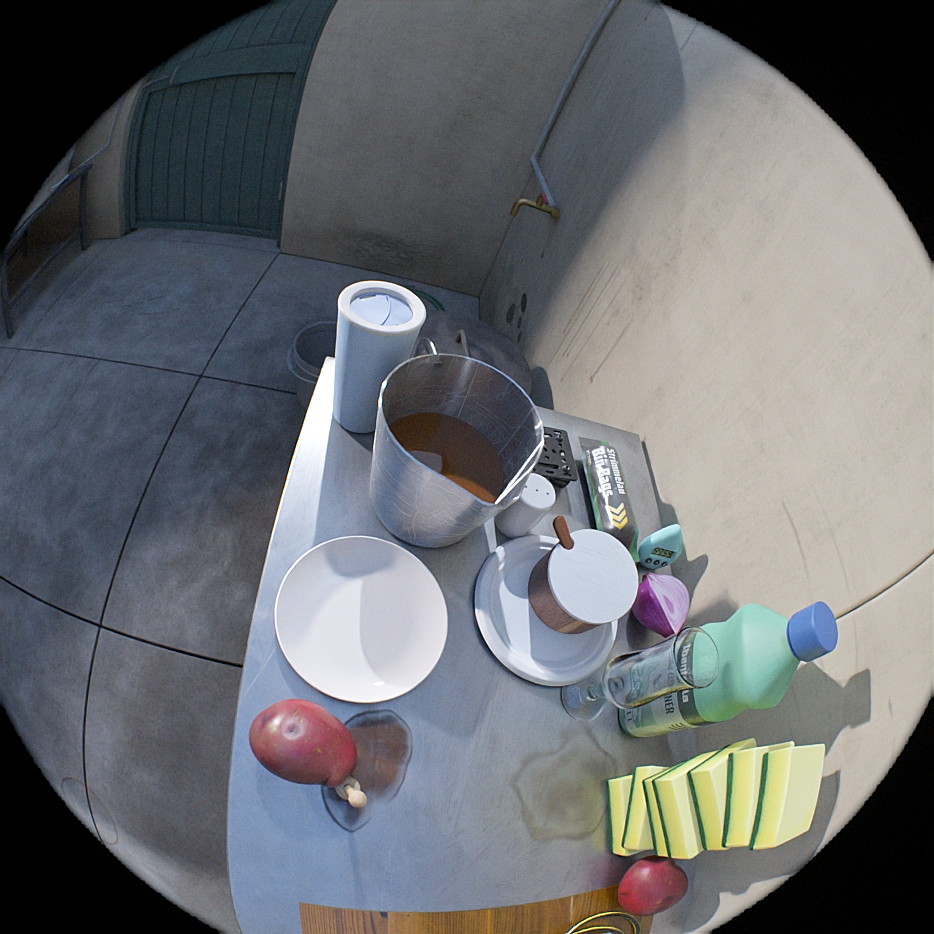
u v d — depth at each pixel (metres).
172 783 0.796
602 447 0.588
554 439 0.594
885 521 0.285
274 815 0.288
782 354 0.446
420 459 0.459
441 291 2.291
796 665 0.271
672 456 0.639
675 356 0.665
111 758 0.750
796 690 0.340
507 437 0.477
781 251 0.441
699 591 0.528
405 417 0.484
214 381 1.526
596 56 1.138
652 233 0.766
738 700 0.293
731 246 0.542
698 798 0.272
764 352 0.476
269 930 0.200
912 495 0.254
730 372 0.537
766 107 0.398
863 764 0.206
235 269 1.924
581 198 1.153
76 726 0.744
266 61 1.221
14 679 0.676
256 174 1.778
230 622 1.106
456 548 0.494
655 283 0.744
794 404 0.423
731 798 0.249
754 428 0.484
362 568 0.439
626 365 0.812
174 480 1.268
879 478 0.299
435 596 0.438
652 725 0.382
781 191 0.424
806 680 0.332
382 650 0.399
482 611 0.445
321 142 1.612
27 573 0.894
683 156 0.660
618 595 0.428
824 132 0.284
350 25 1.094
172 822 0.724
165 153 1.540
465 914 0.271
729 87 0.476
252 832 0.270
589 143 1.141
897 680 0.216
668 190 0.714
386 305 0.437
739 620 0.324
